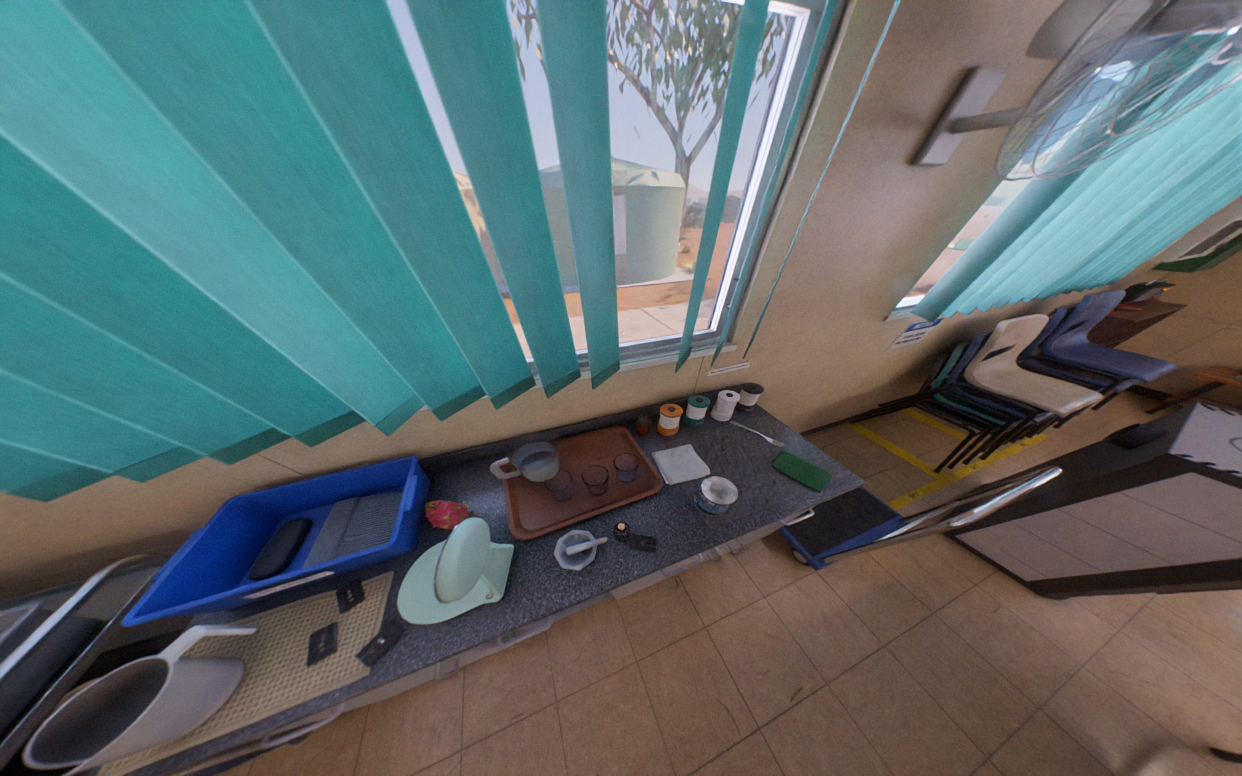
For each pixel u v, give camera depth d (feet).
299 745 2.867
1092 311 5.098
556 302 1.793
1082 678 3.191
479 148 1.075
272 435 1.725
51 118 0.753
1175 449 2.706
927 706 3.030
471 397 2.068
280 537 2.140
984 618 3.659
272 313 1.220
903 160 2.102
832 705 3.046
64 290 0.965
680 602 3.851
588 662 3.358
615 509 2.427
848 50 1.499
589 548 2.084
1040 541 3.652
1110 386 4.598
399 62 0.962
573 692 3.153
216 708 1.450
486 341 1.729
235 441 1.608
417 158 1.109
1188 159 2.662
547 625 2.005
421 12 0.806
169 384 1.353
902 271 3.131
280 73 0.907
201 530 1.929
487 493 2.580
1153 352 7.394
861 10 1.398
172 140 0.938
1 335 1.014
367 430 2.259
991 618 3.658
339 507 2.378
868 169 2.059
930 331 4.594
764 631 3.578
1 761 1.427
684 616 3.720
